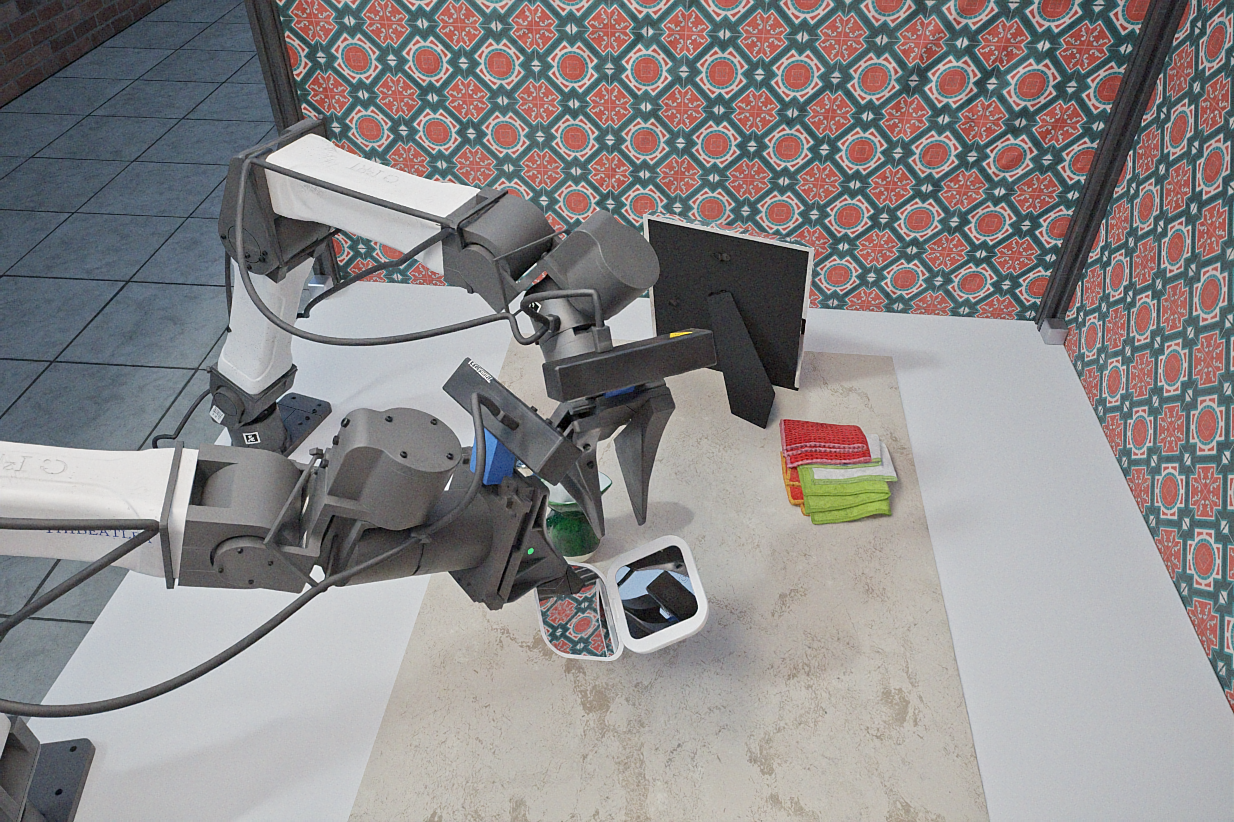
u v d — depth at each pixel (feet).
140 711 2.746
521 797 2.535
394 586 3.115
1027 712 2.749
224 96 14.320
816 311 4.419
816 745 2.657
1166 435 3.249
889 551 3.231
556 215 4.261
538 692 2.791
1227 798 2.543
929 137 3.829
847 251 4.222
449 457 1.782
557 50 3.757
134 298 9.852
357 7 3.730
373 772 2.591
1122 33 3.485
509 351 4.150
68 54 15.402
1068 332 4.168
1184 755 2.642
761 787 2.558
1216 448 2.935
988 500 3.436
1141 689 2.810
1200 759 2.633
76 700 2.775
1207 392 3.009
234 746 2.659
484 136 4.040
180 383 8.705
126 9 16.888
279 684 2.819
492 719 2.720
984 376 4.025
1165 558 3.198
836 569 3.167
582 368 1.995
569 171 4.107
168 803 2.527
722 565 3.180
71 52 15.468
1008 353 4.157
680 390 3.933
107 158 12.560
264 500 1.750
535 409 2.002
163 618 3.011
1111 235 3.797
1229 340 2.905
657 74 3.778
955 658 2.888
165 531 1.615
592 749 2.646
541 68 3.814
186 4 18.033
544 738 2.673
